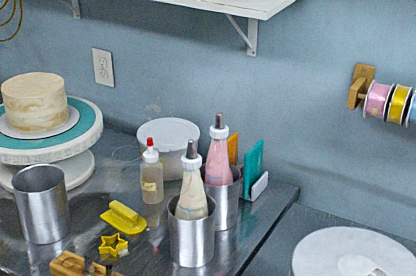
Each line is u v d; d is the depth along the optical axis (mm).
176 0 1172
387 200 1377
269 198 1415
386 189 1365
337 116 1340
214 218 1173
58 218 1244
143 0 1472
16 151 1306
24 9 1713
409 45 1180
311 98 1353
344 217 1466
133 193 1430
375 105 1172
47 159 1323
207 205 1215
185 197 1136
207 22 1404
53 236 1256
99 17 1576
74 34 1655
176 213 1170
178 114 1593
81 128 1400
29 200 1194
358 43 1233
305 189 1488
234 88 1454
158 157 1345
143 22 1506
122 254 1233
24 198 1194
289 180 1501
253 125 1477
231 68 1430
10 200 1402
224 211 1275
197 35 1437
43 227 1234
